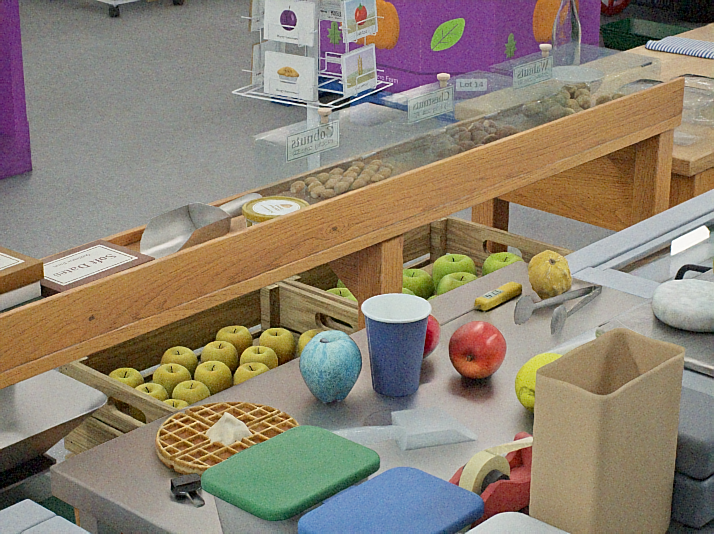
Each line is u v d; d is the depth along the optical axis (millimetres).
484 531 1609
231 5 8512
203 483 1708
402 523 1623
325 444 1783
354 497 1673
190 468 1857
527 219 5373
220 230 2279
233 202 2348
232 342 2899
